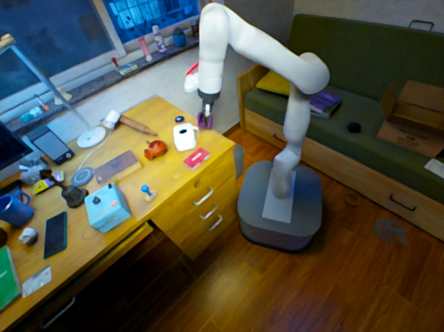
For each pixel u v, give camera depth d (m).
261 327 0.975
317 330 0.937
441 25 1.095
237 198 1.156
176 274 1.192
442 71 1.086
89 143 0.900
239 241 1.275
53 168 0.848
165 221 0.767
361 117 1.279
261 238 1.144
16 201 0.639
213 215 1.045
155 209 0.658
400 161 1.025
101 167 0.764
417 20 1.153
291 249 1.141
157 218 0.722
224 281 1.135
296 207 1.061
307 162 1.560
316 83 0.541
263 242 1.188
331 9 1.471
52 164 0.867
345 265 1.104
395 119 0.984
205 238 1.126
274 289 1.077
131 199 0.685
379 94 1.382
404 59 1.190
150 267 1.236
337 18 1.375
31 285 0.530
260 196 1.133
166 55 1.089
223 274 1.160
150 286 1.164
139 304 1.108
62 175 0.791
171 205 0.742
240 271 1.159
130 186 0.724
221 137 0.834
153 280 1.184
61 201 0.719
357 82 1.451
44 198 0.740
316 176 1.171
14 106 0.853
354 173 1.282
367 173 1.207
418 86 1.065
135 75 1.052
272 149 1.759
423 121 1.115
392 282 1.017
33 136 0.753
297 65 0.503
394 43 1.190
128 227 0.616
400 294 0.978
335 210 1.323
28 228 0.620
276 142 1.700
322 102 1.333
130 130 0.954
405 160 1.021
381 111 1.294
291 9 1.649
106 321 1.069
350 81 1.483
